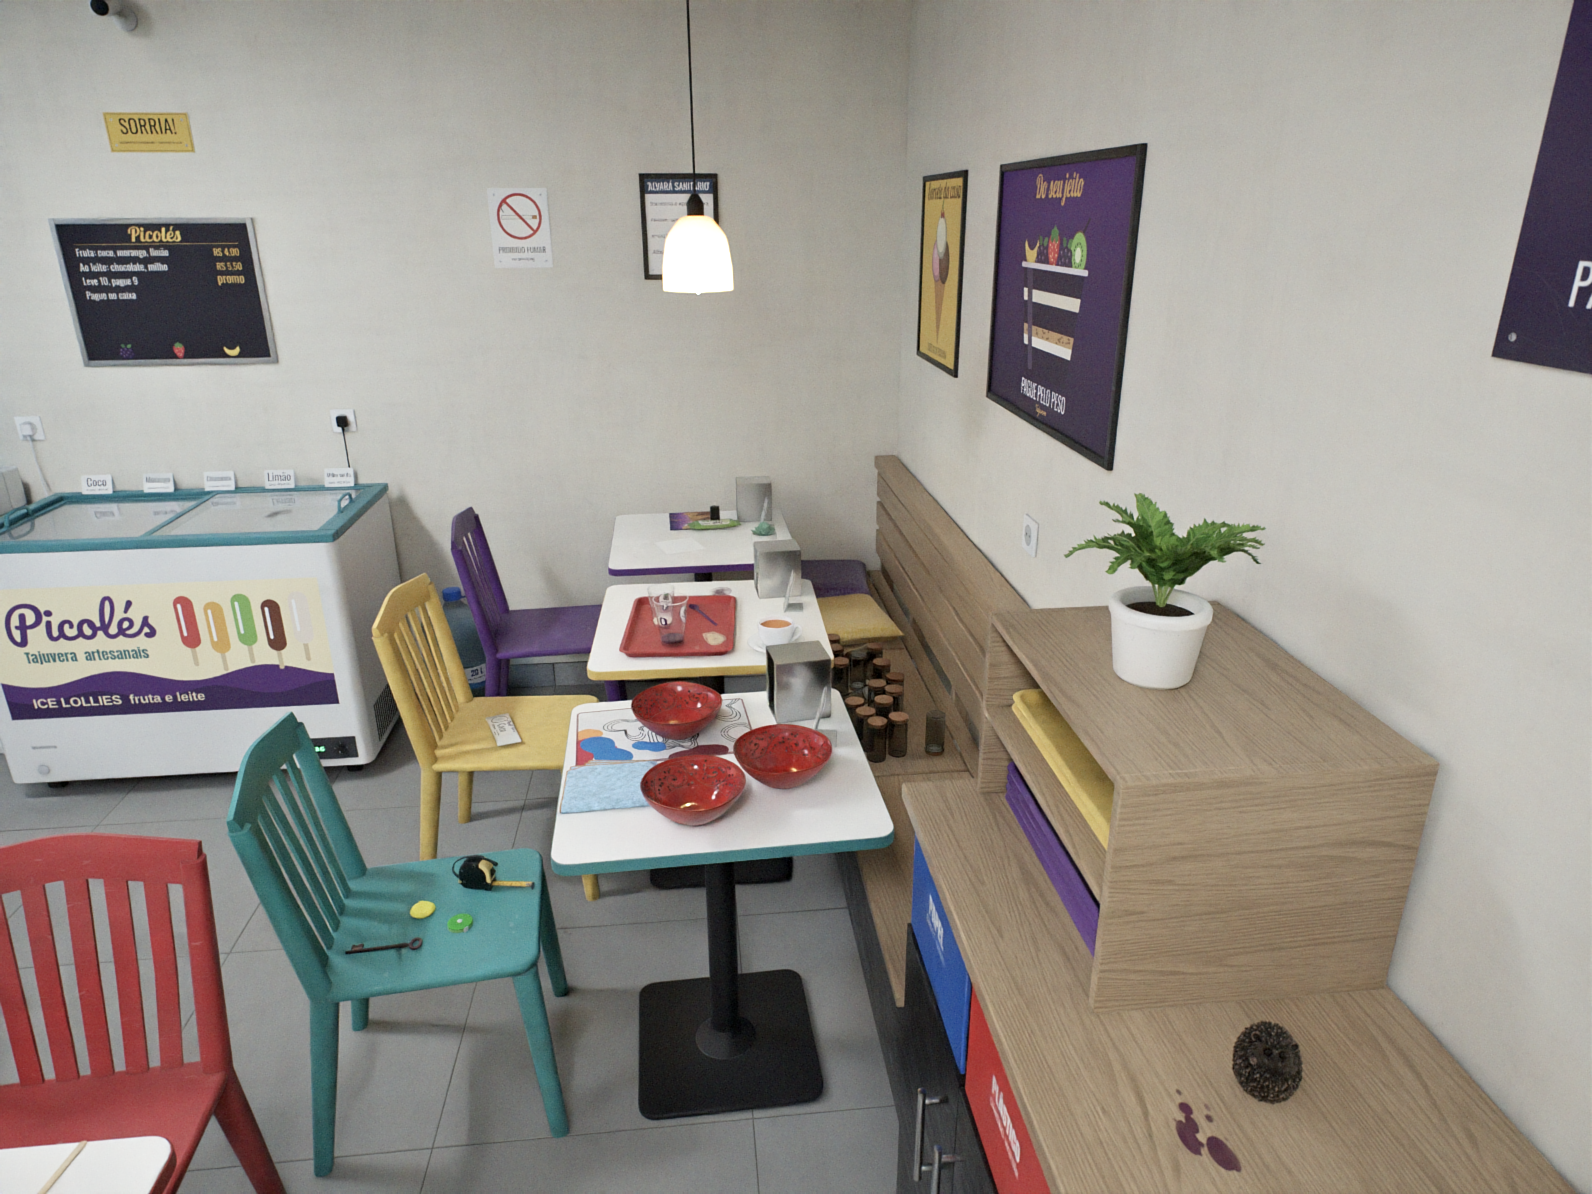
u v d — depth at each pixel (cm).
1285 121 132.3
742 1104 214.4
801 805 191.8
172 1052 172.0
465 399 367.0
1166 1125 99.7
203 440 362.3
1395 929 113.7
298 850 198.4
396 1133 210.4
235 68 323.7
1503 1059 102.2
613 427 376.1
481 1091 220.4
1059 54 209.1
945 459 317.2
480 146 338.9
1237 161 144.1
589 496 384.2
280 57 323.9
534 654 336.1
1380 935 113.8
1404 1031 110.9
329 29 322.7
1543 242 92.9
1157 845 106.1
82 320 344.1
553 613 367.8
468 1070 225.8
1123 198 180.7
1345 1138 98.2
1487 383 100.6
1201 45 152.6
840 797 194.3
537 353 364.0
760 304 366.3
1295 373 132.4
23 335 344.2
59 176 328.9
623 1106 216.5
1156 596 123.0
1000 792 156.9
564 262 354.3
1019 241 237.6
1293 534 134.3
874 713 265.2
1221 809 105.4
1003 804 153.7
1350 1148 97.1
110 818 320.9
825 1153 205.4
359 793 334.0
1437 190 106.2
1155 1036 110.4
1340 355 123.1
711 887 214.8
